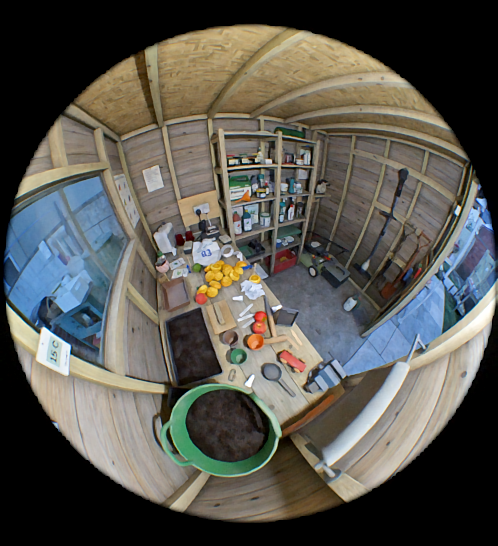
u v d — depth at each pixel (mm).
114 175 528
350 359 1176
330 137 1170
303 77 232
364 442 110
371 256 1354
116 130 358
